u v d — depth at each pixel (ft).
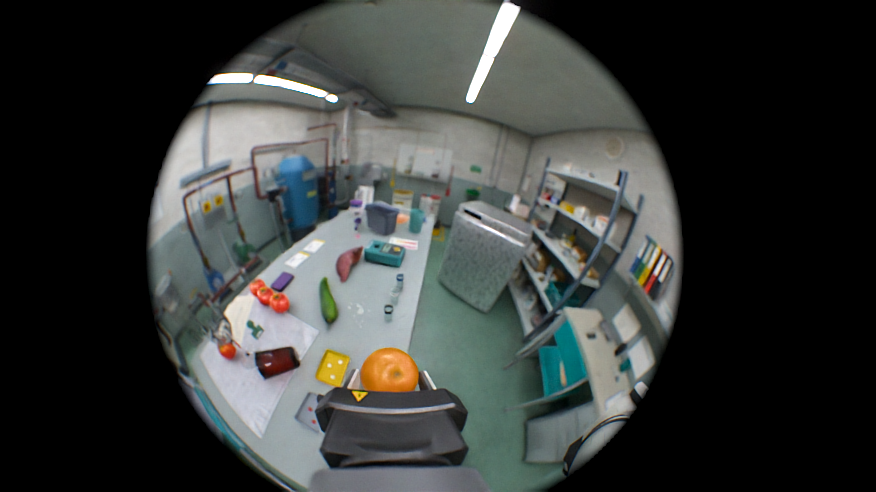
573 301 3.061
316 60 1.264
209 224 1.979
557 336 2.026
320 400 0.249
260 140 3.824
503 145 7.376
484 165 8.400
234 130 2.120
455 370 3.423
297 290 1.536
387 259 2.123
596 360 1.188
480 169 8.592
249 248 4.106
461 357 3.756
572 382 1.120
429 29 0.950
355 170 9.923
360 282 1.847
